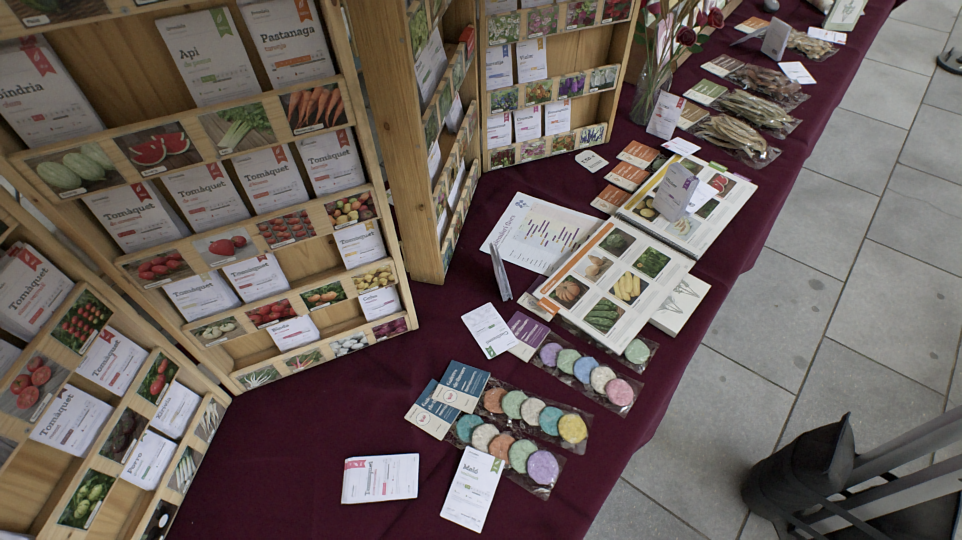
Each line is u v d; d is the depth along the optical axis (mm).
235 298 790
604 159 1289
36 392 542
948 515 1049
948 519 1044
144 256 614
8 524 591
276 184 655
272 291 793
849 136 2478
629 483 1516
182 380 827
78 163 501
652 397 899
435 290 1049
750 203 1186
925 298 1897
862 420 1619
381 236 845
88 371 644
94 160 505
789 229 2118
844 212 2171
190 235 674
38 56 459
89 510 628
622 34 1108
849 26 1643
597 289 1013
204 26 505
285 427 877
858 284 1941
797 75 1499
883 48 2960
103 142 497
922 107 2610
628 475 1529
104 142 497
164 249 618
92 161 505
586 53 1164
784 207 2195
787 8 1753
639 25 1228
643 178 1235
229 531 778
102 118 536
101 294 612
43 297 551
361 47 646
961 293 1908
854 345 1783
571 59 1163
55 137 505
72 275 583
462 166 1203
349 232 774
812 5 1763
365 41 637
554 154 1298
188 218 641
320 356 928
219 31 512
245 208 668
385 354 960
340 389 918
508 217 1169
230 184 634
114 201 588
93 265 587
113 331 676
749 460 1549
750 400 1666
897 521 1108
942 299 1893
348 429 873
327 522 784
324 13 519
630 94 1459
